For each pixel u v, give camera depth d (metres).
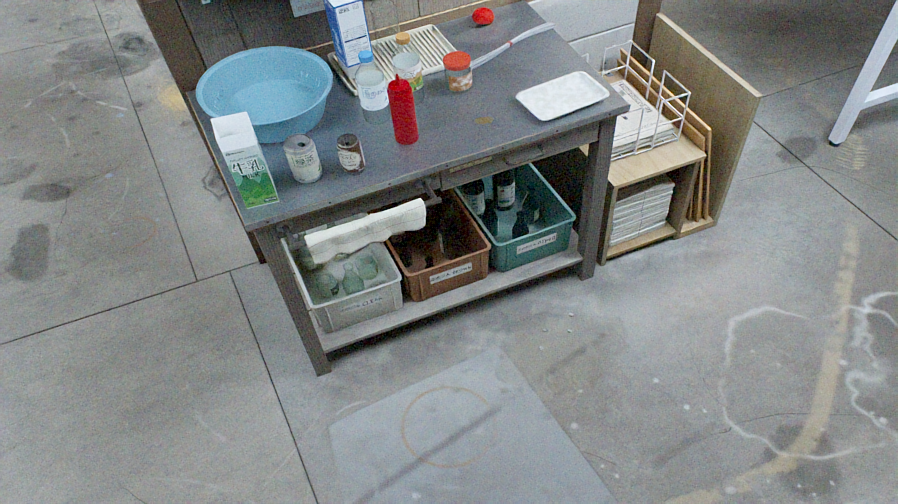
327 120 1.970
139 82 3.415
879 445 2.187
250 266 2.710
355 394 2.361
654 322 2.477
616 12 2.465
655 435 2.230
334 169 1.853
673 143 2.386
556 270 2.631
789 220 2.724
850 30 3.394
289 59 2.015
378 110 1.986
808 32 3.404
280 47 2.008
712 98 2.428
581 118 1.927
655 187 2.466
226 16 1.966
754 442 2.205
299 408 2.341
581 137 2.024
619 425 2.254
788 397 2.289
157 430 2.321
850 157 2.906
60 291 2.681
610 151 2.113
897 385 2.301
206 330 2.544
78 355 2.508
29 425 2.357
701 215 2.702
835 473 2.141
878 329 2.424
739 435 2.220
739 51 3.348
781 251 2.638
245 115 1.661
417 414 2.307
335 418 2.313
